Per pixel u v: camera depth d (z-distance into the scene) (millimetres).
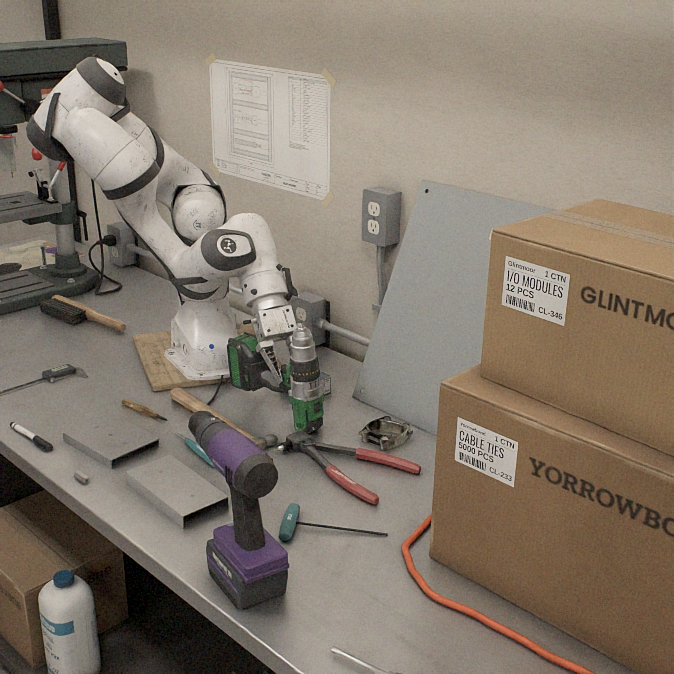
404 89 1861
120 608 2301
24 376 2002
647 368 1119
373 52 1894
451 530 1377
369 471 1659
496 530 1312
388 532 1487
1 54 2167
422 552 1439
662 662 1171
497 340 1286
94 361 2079
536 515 1252
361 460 1695
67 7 2684
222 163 2354
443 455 1346
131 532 1477
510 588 1323
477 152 1773
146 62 2475
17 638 2187
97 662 2136
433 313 1825
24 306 2365
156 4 2375
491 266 1259
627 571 1171
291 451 1721
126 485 1605
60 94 1734
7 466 2426
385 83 1893
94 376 2007
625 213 1325
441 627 1281
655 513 1118
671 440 1120
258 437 1719
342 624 1283
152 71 2466
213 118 2331
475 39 1708
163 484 1566
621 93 1531
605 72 1541
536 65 1631
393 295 1896
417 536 1466
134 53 2504
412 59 1826
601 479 1160
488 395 1274
